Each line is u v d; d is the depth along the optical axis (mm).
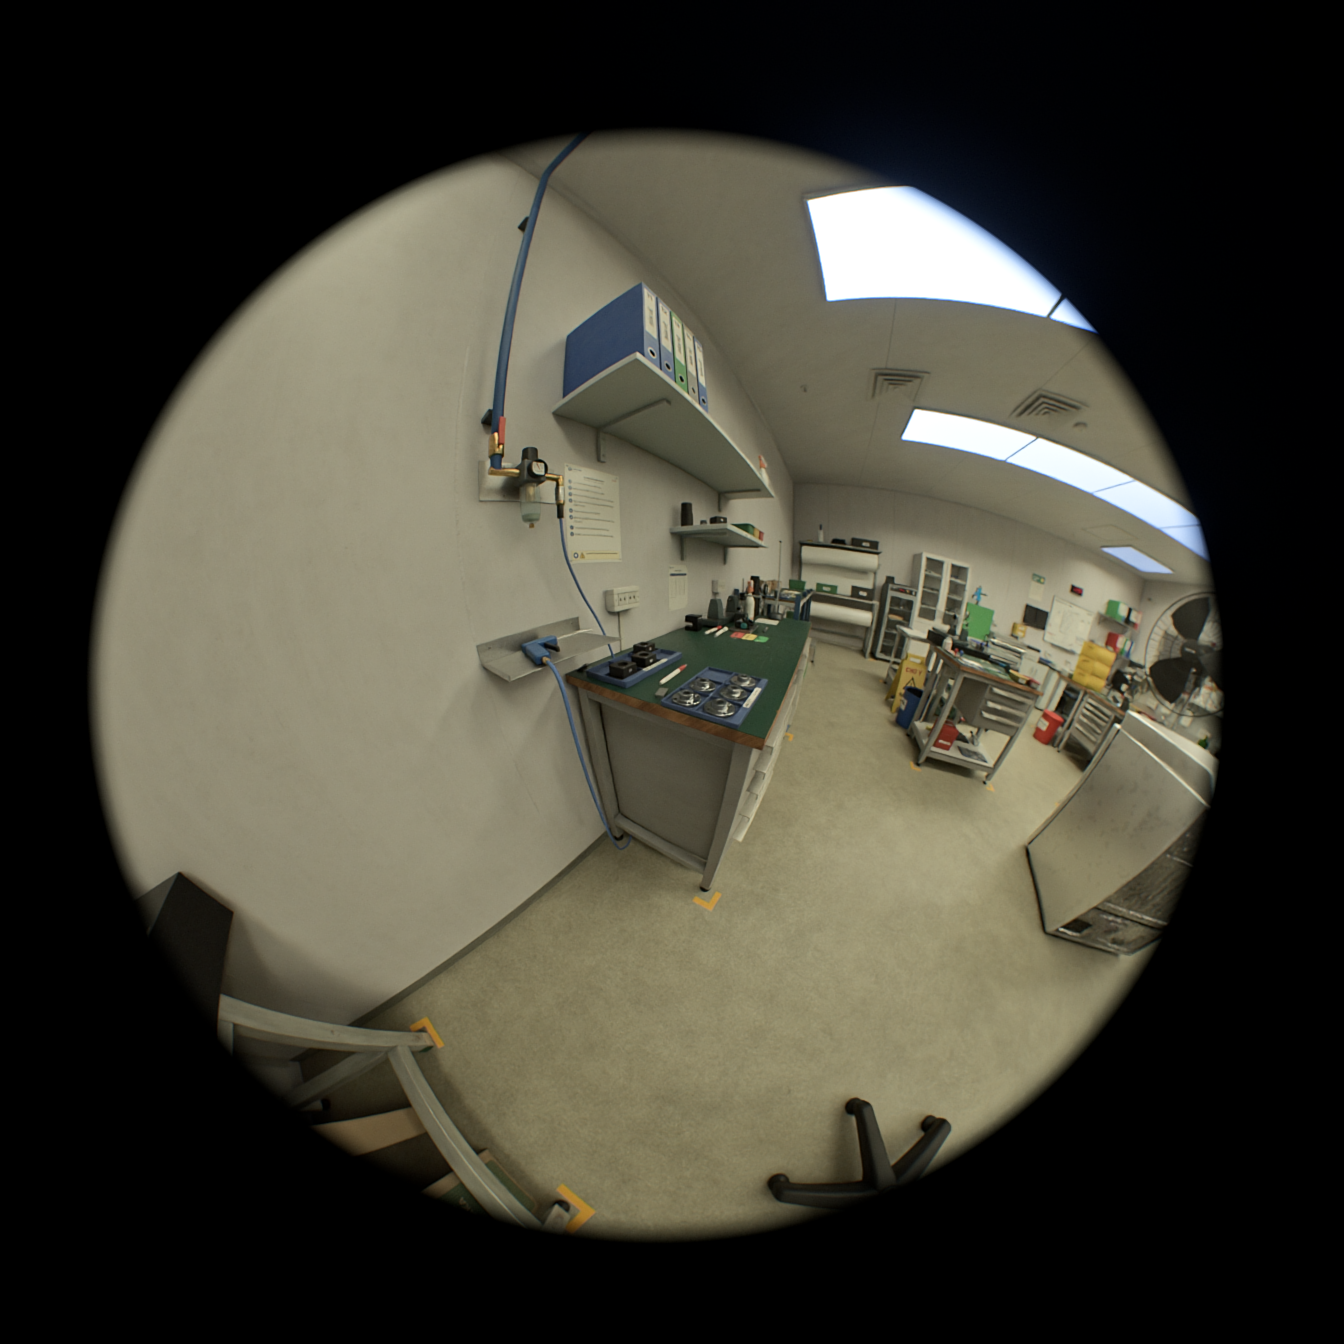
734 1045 254
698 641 945
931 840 713
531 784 679
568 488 531
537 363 283
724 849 636
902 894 556
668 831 825
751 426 1390
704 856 765
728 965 518
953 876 496
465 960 436
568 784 809
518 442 376
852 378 682
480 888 542
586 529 624
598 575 712
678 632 1079
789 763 1458
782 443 1992
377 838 303
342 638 238
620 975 503
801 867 833
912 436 962
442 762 448
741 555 1640
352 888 221
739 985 444
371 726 306
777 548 2630
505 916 623
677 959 558
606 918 706
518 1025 279
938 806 868
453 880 466
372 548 242
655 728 650
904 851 730
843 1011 257
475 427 286
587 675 670
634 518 756
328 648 218
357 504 187
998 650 1230
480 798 541
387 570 279
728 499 1294
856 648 3699
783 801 1195
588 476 562
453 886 463
